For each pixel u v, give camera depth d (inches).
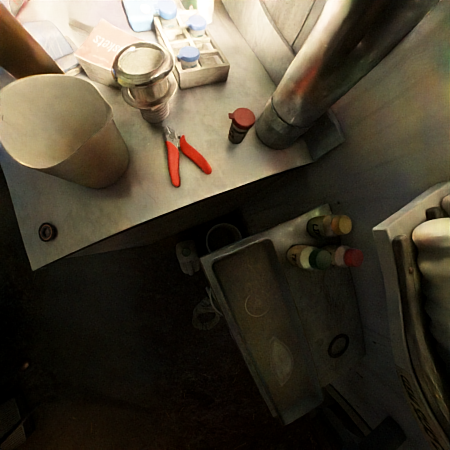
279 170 13.33
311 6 7.95
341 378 21.86
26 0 10.57
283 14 9.44
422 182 7.00
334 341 14.37
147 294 44.25
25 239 9.91
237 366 47.24
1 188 37.66
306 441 50.21
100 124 9.91
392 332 5.27
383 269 5.22
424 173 6.76
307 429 50.46
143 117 11.48
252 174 12.94
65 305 40.01
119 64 6.98
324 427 15.01
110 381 40.73
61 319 39.49
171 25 10.55
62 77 6.12
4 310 36.58
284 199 21.88
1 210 37.48
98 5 11.38
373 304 13.21
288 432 49.12
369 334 14.40
